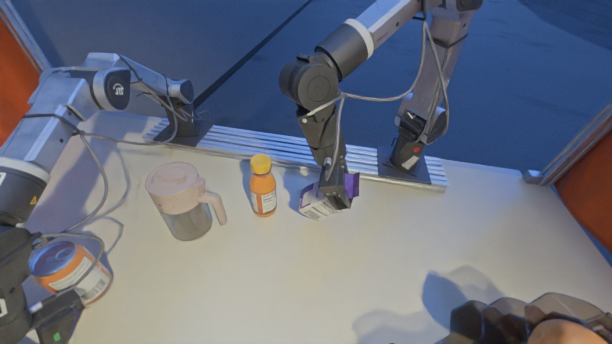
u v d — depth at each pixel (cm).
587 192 57.0
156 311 41.4
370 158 68.0
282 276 46.4
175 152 71.9
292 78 31.1
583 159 60.4
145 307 41.8
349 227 54.9
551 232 55.7
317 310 42.3
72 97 32.8
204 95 279.7
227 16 298.9
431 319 41.9
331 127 35.4
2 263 23.5
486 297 44.8
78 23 141.4
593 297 45.5
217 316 41.2
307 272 47.1
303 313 41.9
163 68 211.7
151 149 72.5
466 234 54.6
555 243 53.6
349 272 47.4
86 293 39.1
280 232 53.4
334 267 48.0
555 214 59.6
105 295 43.0
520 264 49.8
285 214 56.9
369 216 57.3
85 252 38.2
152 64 199.2
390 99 34.0
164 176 43.1
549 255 51.5
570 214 59.7
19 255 26.1
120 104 39.1
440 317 42.2
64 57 137.5
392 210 58.8
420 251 51.2
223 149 68.9
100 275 40.7
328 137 36.0
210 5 261.5
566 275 48.4
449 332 40.6
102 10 153.2
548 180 65.8
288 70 32.8
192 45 244.1
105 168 66.1
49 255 36.3
